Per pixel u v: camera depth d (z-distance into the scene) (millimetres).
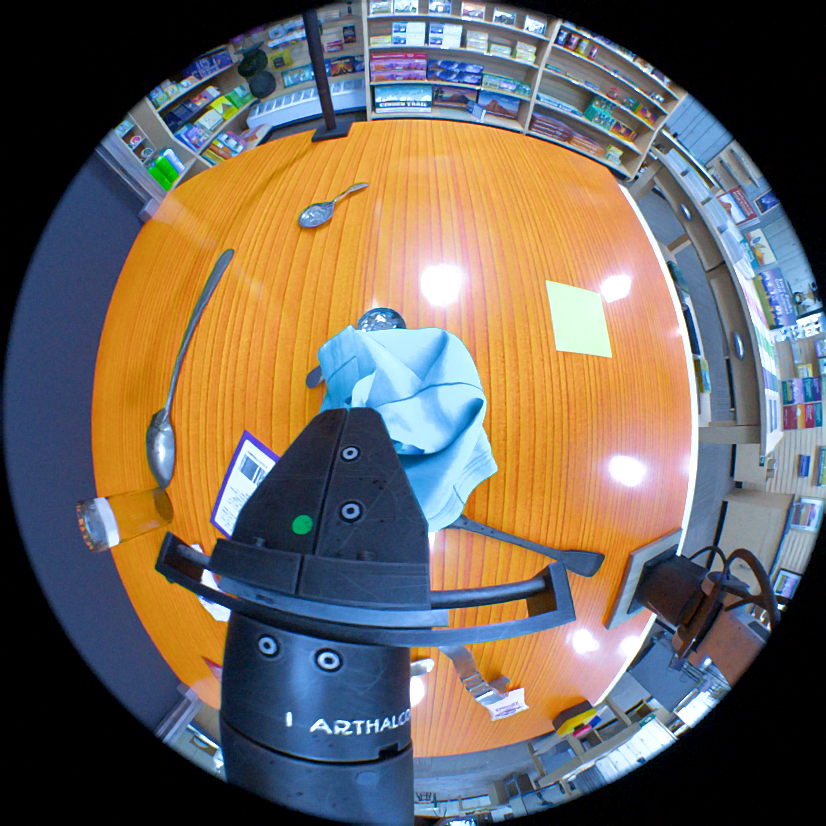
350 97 883
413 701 193
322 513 82
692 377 238
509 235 229
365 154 232
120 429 196
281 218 221
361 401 127
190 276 213
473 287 223
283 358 213
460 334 220
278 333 214
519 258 228
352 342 180
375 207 225
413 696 194
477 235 227
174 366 200
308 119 1076
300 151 230
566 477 217
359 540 72
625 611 200
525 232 231
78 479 136
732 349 382
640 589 194
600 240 237
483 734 186
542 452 217
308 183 225
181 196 219
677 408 229
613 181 255
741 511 765
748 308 250
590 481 218
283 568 58
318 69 86
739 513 784
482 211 230
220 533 200
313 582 56
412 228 225
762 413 249
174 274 212
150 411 201
